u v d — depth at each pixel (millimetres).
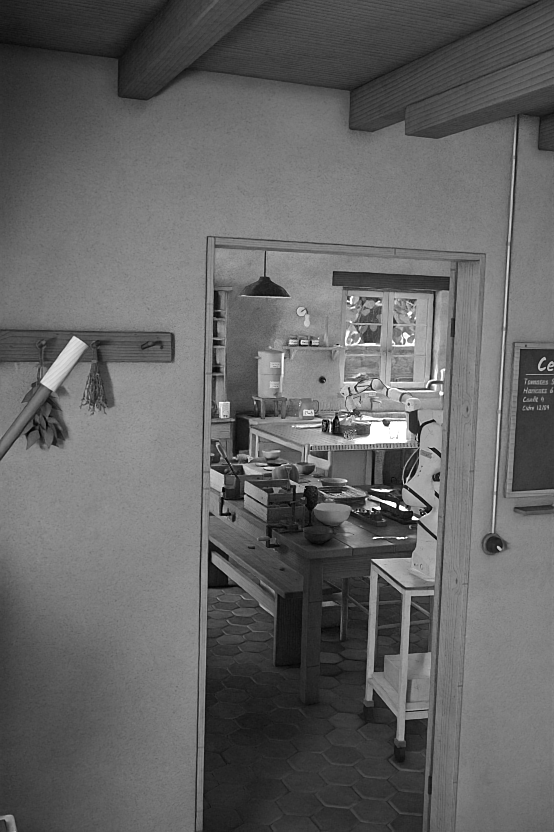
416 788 3462
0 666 2322
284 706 4154
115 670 2444
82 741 2430
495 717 2967
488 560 2882
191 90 2344
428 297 9056
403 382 9055
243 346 8256
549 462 2917
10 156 2191
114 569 2411
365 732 3916
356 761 3659
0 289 2216
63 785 2423
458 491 2867
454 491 2888
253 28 1988
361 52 2146
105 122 2268
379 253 2605
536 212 2802
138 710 2482
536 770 3060
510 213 2753
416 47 2094
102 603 2409
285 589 4485
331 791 3423
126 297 2339
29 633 2342
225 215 2418
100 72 2251
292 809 3289
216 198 2403
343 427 7218
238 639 4988
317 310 8503
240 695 4258
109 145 2278
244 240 2443
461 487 2851
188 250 2389
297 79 2408
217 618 5325
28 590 2327
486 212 2732
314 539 4098
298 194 2491
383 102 2335
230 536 5517
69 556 2359
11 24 2009
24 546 2310
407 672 3782
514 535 2911
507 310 2800
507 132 2728
